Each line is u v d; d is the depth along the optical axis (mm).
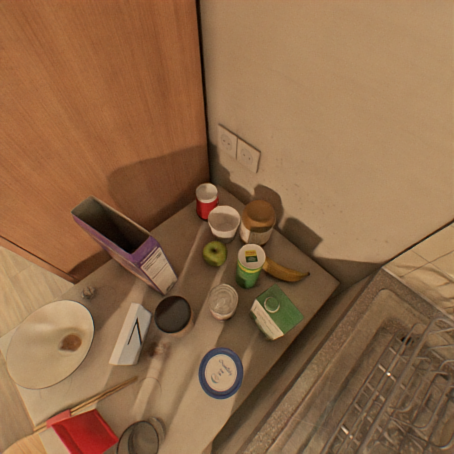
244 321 665
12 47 345
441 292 495
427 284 509
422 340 378
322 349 480
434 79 312
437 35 286
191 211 851
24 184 476
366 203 508
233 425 606
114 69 456
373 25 323
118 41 432
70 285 1449
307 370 461
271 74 484
